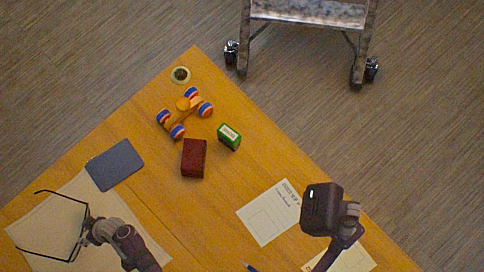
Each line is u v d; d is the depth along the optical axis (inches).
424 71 124.63
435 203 118.36
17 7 126.92
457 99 123.33
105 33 125.72
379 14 127.43
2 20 126.20
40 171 118.89
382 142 121.06
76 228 80.19
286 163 82.60
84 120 121.38
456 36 126.54
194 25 126.33
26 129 120.81
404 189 118.94
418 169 119.89
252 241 80.14
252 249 79.90
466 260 115.86
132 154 82.37
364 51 116.39
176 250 79.75
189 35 125.80
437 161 120.30
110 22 126.30
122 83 123.25
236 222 80.69
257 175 82.17
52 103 122.12
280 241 80.18
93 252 79.48
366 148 120.74
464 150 120.89
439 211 118.01
